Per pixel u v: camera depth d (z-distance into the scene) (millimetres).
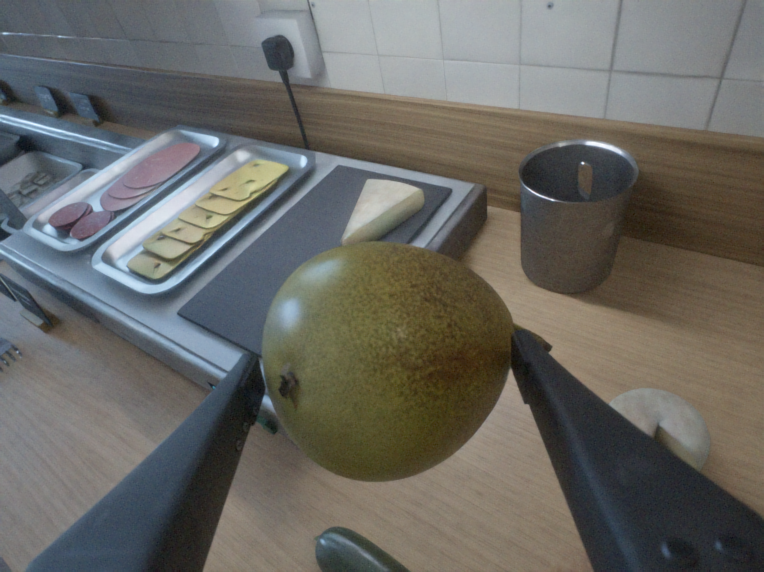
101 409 597
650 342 521
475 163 690
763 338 500
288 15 689
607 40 505
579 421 101
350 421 115
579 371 513
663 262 594
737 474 417
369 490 467
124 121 1198
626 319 547
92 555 84
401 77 678
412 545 427
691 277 570
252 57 816
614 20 490
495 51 579
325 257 132
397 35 637
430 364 115
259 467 505
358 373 113
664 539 75
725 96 480
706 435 391
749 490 407
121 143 1130
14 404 630
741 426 444
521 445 470
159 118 1094
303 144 874
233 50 830
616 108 546
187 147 859
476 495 446
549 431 110
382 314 115
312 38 707
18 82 1401
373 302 116
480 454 471
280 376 128
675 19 461
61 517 507
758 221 530
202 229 667
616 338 532
